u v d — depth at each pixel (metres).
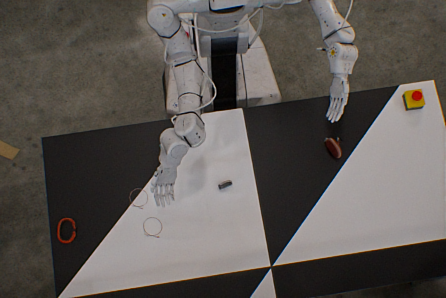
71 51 3.651
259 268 2.552
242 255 2.565
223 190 2.634
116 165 2.659
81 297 2.519
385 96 2.744
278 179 2.647
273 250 2.571
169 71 3.232
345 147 2.684
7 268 3.332
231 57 2.838
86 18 3.705
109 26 3.693
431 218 2.608
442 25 3.705
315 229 2.594
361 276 2.546
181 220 2.601
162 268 2.550
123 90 3.591
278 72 3.624
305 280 2.541
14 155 3.486
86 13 3.713
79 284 2.532
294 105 2.732
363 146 2.686
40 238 3.373
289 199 2.626
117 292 2.525
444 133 2.702
